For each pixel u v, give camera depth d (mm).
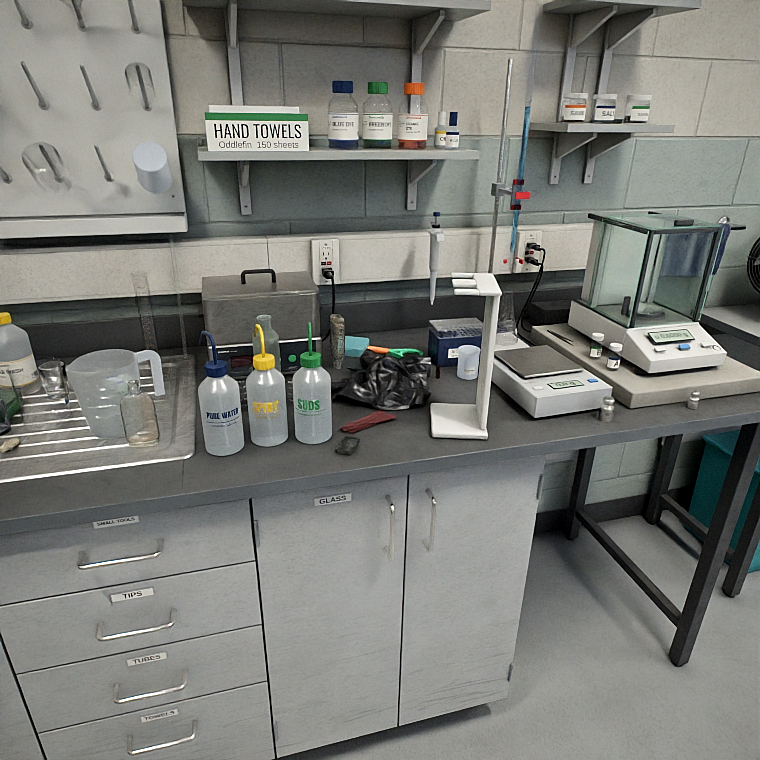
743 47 1649
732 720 1564
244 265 1475
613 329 1400
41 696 1096
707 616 1888
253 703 1259
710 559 1537
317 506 1086
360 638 1265
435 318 1715
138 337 1504
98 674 1111
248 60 1335
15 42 1190
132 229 1338
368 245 1541
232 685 1219
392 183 1540
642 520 2329
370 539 1155
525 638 1799
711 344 1340
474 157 1367
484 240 1625
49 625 1036
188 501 971
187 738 1195
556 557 2129
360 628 1252
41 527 918
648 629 1837
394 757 1462
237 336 1302
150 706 1181
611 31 1510
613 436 1174
